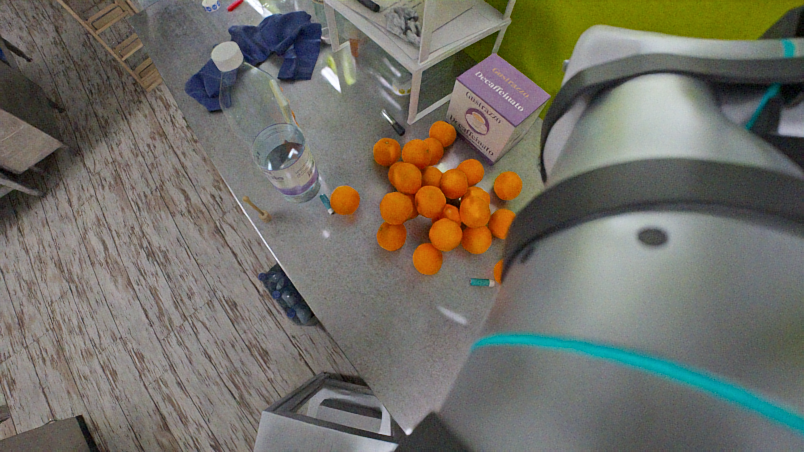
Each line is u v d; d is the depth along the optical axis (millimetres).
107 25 1304
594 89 129
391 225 557
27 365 1276
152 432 1212
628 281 63
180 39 773
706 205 65
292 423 641
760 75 100
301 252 601
